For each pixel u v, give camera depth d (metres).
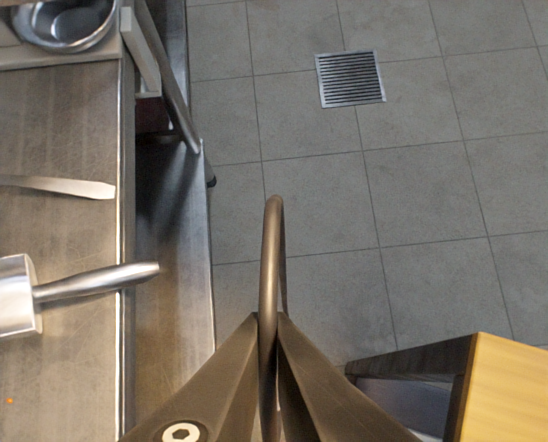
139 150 1.184
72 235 0.421
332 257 1.307
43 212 0.429
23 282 0.404
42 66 0.479
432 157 1.393
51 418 0.373
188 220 1.122
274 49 1.530
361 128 1.430
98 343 0.391
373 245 1.314
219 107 1.469
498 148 1.395
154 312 1.056
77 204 0.430
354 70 1.491
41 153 0.448
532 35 1.517
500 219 1.326
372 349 1.227
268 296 0.114
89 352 0.389
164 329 1.043
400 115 1.440
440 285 1.273
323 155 1.407
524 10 1.548
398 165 1.388
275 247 0.120
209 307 1.055
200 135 1.440
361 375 0.952
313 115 1.449
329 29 1.548
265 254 0.119
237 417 0.089
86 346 0.390
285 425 0.105
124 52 0.497
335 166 1.393
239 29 1.560
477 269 1.284
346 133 1.426
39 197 0.434
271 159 1.407
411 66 1.494
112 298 0.402
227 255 1.319
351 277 1.288
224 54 1.531
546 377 0.339
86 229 0.422
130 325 0.422
